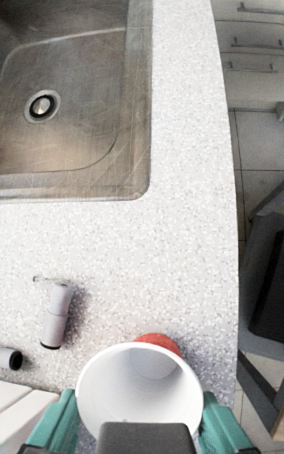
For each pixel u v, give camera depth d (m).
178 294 0.262
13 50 0.593
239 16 0.693
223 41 0.806
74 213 0.293
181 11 0.341
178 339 0.253
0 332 0.276
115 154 0.299
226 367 0.241
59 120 0.523
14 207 0.305
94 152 0.496
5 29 0.534
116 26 0.555
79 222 0.290
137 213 0.284
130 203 0.287
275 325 0.828
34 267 0.287
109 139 0.498
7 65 0.587
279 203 0.832
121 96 0.315
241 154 1.227
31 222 0.298
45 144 0.515
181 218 0.277
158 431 0.077
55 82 0.548
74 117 0.519
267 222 1.001
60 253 0.286
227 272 0.260
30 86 0.557
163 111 0.306
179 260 0.269
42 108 0.532
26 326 0.274
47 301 0.277
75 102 0.528
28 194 0.302
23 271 0.287
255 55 0.851
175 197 0.283
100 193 0.290
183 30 0.332
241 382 0.524
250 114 1.264
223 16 0.702
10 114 0.547
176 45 0.327
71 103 0.528
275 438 0.300
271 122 1.242
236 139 1.245
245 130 1.250
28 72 0.568
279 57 0.841
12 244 0.296
